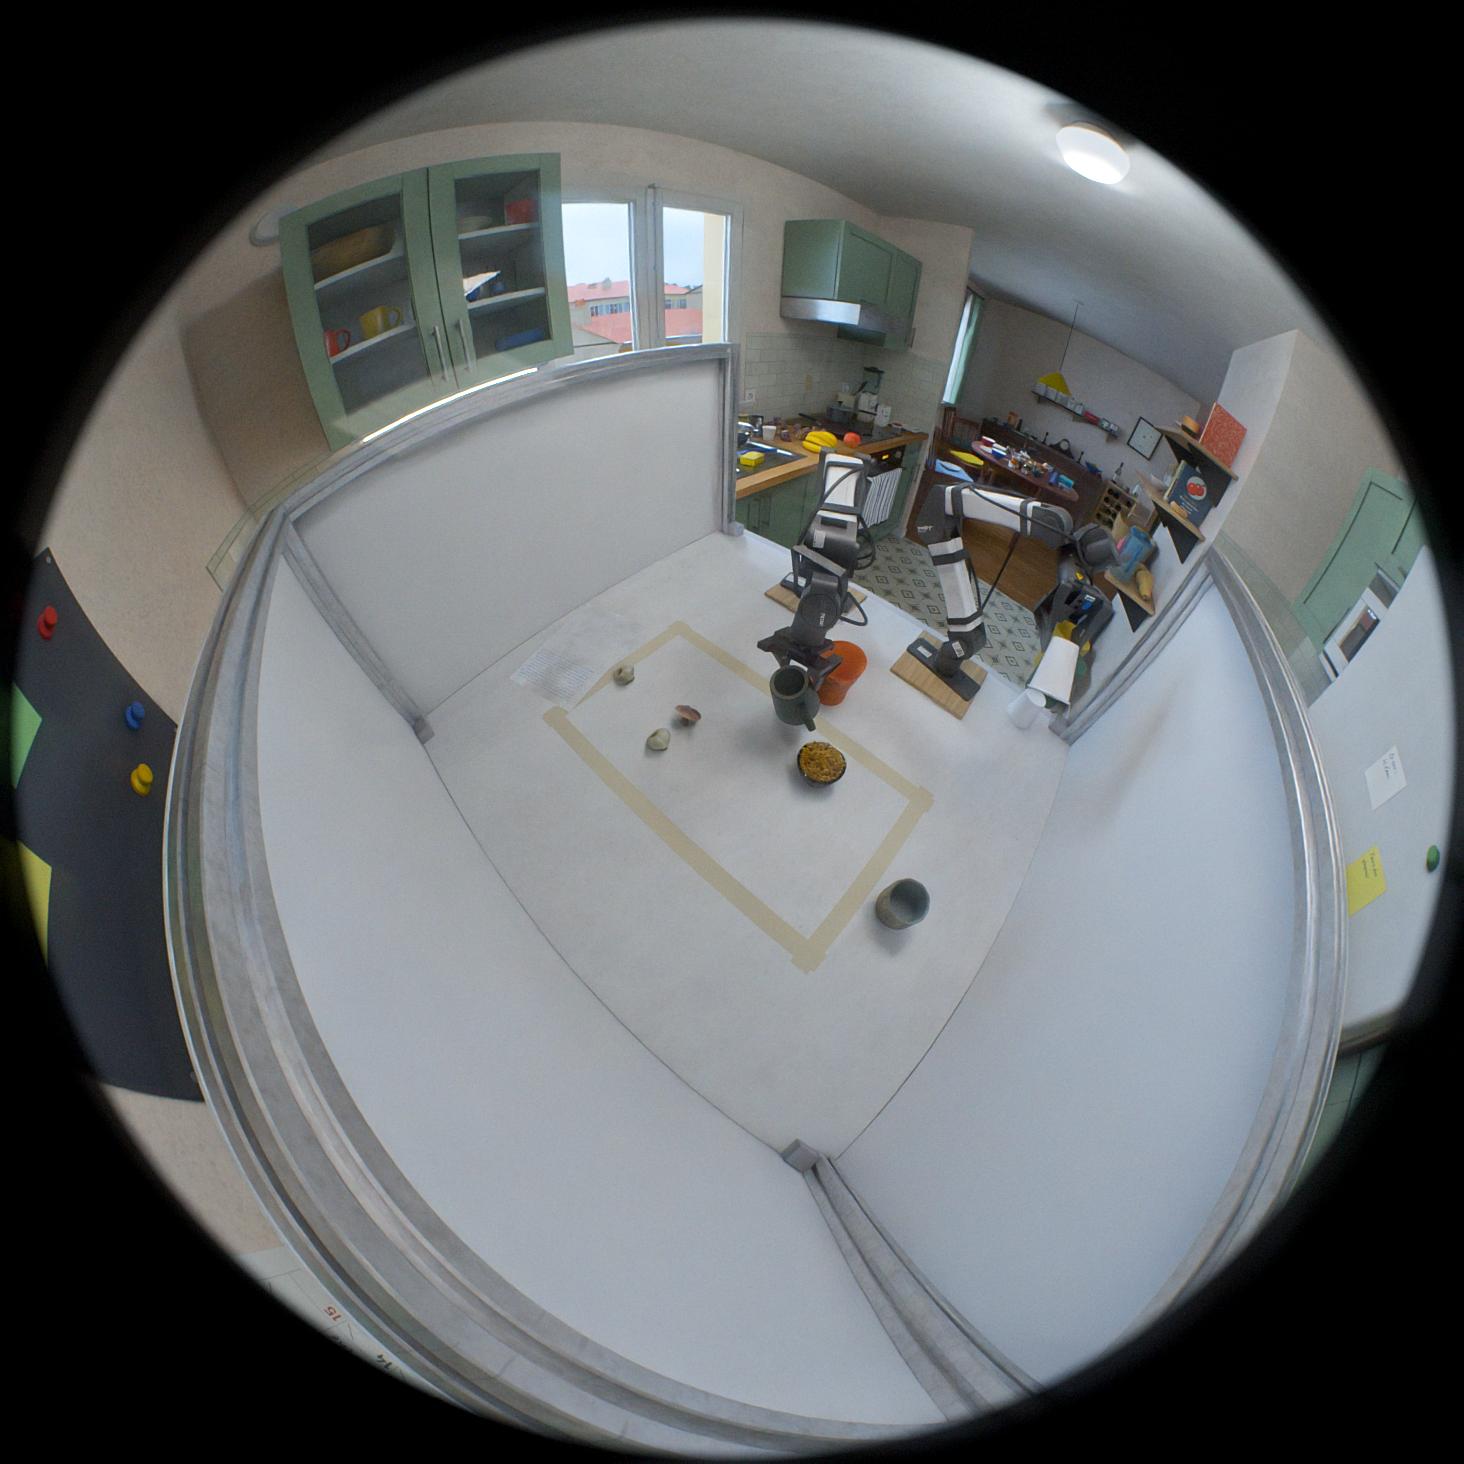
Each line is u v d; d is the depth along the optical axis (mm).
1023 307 2067
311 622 398
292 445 494
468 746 781
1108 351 1807
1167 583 1113
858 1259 153
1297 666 526
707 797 740
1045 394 2803
